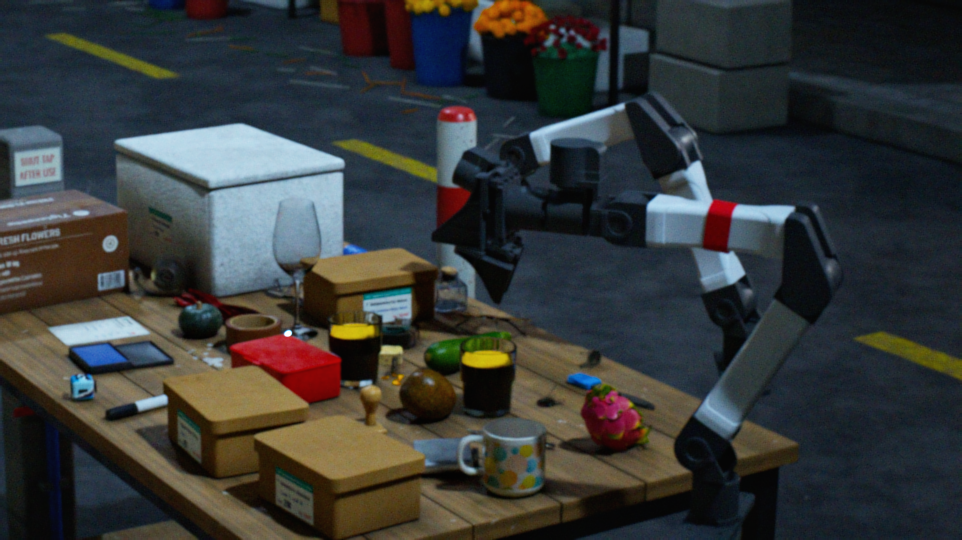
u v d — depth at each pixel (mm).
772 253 2604
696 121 8702
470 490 2885
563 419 3151
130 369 3411
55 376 3384
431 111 9141
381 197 7685
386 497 2750
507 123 8853
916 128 8202
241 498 2873
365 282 3580
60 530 4473
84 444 3245
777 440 3037
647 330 6097
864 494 4828
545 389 3284
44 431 4447
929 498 4786
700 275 3301
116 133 8804
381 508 2749
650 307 6315
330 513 2718
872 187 7696
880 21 10511
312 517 2757
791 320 2609
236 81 9862
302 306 3740
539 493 2868
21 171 4313
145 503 4892
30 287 3735
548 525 2829
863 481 4907
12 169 4308
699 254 3299
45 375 3389
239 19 11582
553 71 8916
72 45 10865
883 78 9058
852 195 7586
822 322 6125
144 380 3361
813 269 2572
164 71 10129
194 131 4119
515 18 9250
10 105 9401
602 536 4648
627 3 10119
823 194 7609
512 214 2748
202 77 9970
